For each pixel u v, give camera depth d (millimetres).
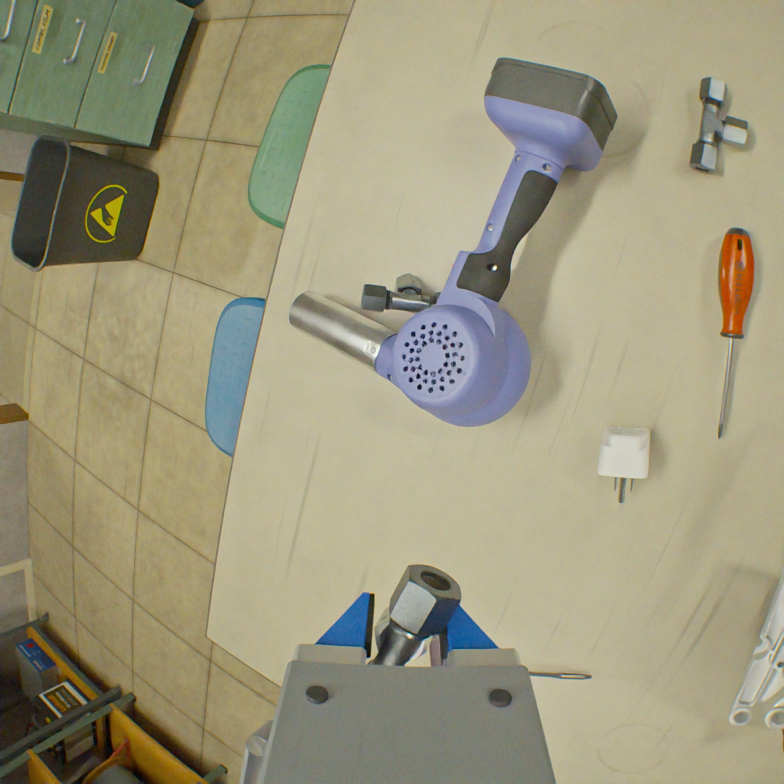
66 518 1994
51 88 1103
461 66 421
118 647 1960
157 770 1798
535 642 443
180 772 1721
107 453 1807
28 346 2004
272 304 519
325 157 482
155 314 1631
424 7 428
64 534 2020
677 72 351
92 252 1447
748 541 364
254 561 562
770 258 341
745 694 317
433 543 473
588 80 315
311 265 497
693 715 386
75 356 1843
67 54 1096
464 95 424
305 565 534
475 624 187
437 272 449
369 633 184
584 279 402
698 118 350
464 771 112
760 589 360
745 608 366
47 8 992
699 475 378
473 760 115
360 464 496
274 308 519
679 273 372
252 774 556
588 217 395
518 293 424
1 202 1734
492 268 370
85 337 1805
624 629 410
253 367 535
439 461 464
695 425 377
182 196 1547
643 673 404
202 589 1669
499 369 361
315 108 825
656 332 384
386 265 467
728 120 325
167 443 1659
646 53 358
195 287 1549
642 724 406
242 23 1412
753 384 356
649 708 403
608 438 376
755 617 362
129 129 1382
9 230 2042
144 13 1231
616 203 385
